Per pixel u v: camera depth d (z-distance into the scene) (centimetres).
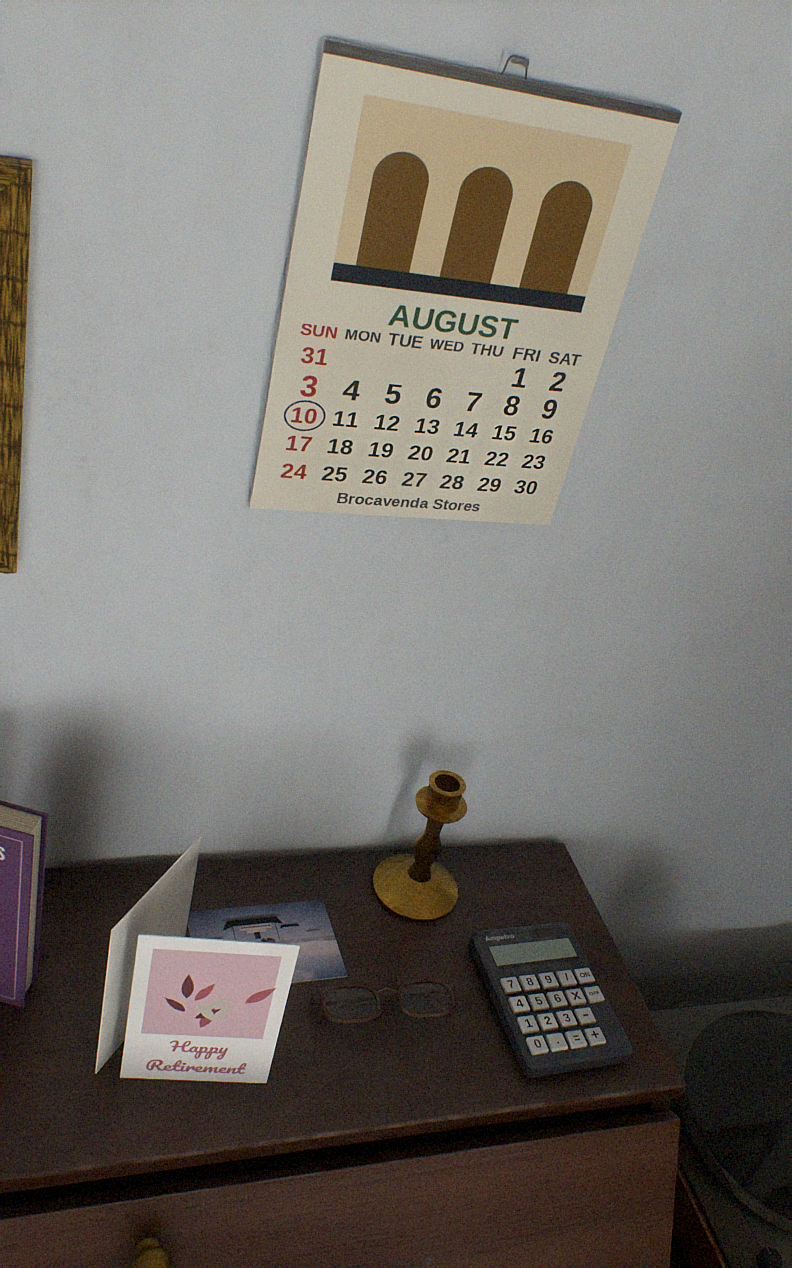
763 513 107.7
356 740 110.2
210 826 111.5
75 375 82.2
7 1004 94.6
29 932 91.7
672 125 82.5
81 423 84.4
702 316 93.6
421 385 89.0
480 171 80.6
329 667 104.1
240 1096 92.5
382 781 114.4
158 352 82.9
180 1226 87.5
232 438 88.4
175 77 72.9
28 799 103.3
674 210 87.5
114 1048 92.9
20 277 75.7
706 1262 118.3
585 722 117.5
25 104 71.4
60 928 101.9
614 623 110.6
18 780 101.8
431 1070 98.5
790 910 148.4
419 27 75.1
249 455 89.6
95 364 82.1
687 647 115.3
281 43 73.4
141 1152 87.0
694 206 87.8
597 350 91.5
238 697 103.2
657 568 108.1
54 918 102.6
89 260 77.9
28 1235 83.6
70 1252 84.8
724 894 142.2
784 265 93.0
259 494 90.6
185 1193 87.4
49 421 83.6
